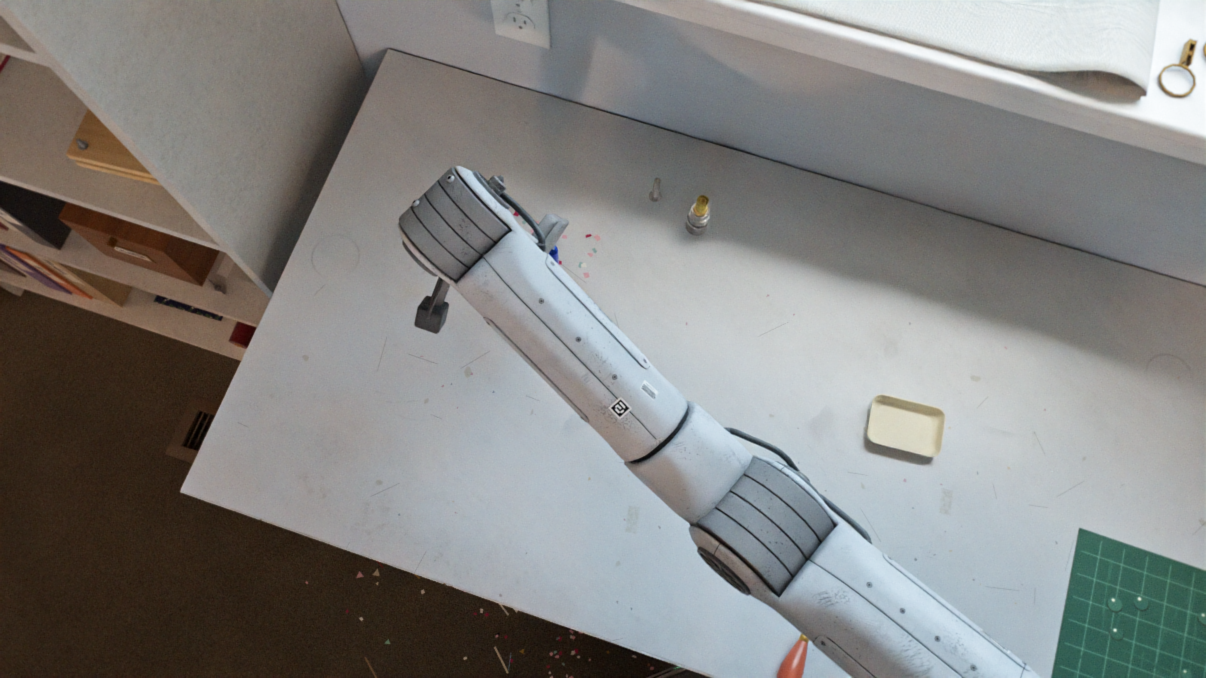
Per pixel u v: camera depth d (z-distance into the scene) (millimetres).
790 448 1043
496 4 1035
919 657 690
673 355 1076
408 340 1081
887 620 703
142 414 1932
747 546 735
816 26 872
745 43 967
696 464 755
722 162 1155
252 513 1018
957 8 874
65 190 1117
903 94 960
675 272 1109
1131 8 845
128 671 1775
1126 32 837
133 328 1990
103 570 1834
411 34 1160
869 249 1119
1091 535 1011
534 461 1037
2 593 1819
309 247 1117
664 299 1098
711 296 1099
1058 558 1006
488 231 717
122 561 1839
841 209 1135
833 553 743
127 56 804
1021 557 1007
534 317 728
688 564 1003
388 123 1170
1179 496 1028
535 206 1135
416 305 1094
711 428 772
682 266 1111
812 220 1131
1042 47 856
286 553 1845
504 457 1039
